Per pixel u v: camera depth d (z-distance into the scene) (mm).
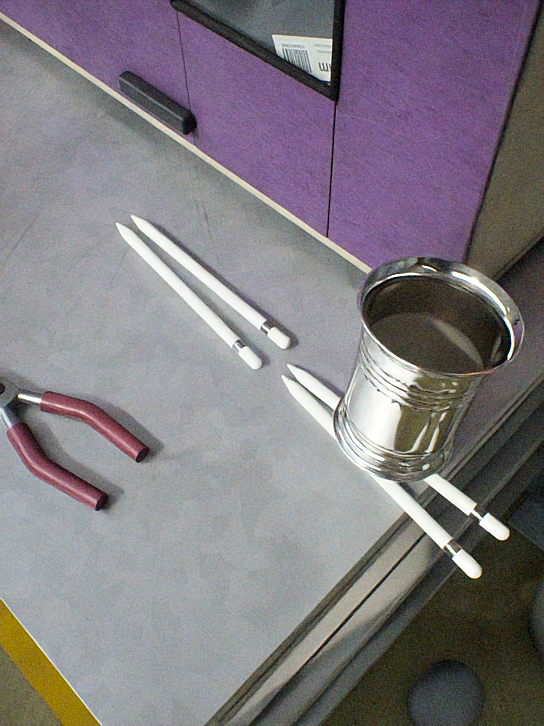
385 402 392
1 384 477
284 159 495
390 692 1191
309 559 422
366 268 514
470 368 424
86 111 648
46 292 535
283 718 706
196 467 455
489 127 352
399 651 1226
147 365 498
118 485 450
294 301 526
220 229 566
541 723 1161
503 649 1224
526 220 475
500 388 482
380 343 359
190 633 400
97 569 421
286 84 443
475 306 408
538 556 1310
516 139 370
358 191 458
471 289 406
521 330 377
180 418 475
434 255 443
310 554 423
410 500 432
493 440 866
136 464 457
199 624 403
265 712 720
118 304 527
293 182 504
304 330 511
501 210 423
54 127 637
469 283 406
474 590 1279
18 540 431
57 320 521
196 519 437
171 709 380
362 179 447
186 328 514
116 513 440
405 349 452
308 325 514
